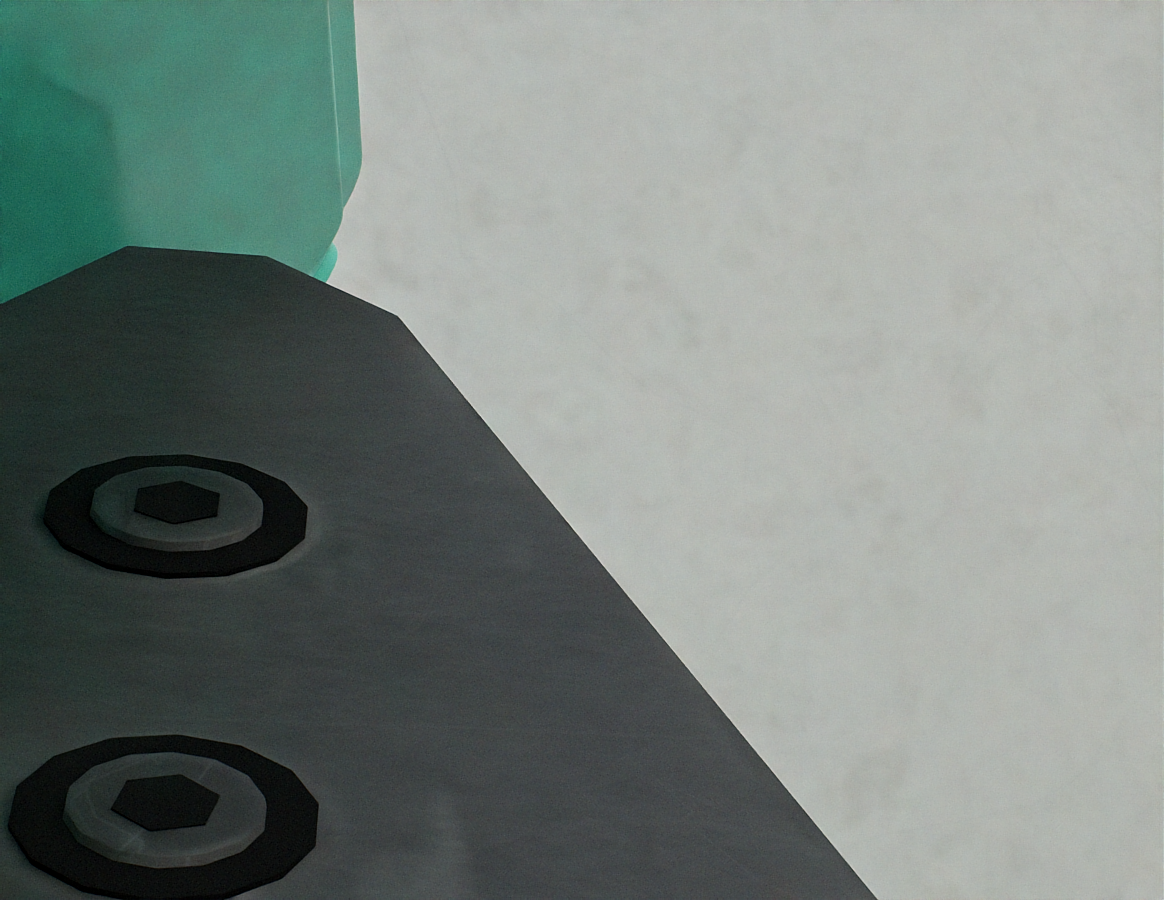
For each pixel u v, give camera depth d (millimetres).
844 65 229
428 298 223
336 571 108
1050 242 225
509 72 228
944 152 227
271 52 128
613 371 221
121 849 91
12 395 117
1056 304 224
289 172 138
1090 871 211
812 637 215
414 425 118
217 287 127
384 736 99
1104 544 218
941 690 214
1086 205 226
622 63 229
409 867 93
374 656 103
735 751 100
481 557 109
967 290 224
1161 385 222
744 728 213
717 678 214
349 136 145
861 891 93
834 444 220
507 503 113
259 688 101
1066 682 215
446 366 221
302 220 144
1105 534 218
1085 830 212
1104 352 223
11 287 124
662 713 101
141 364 120
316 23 130
